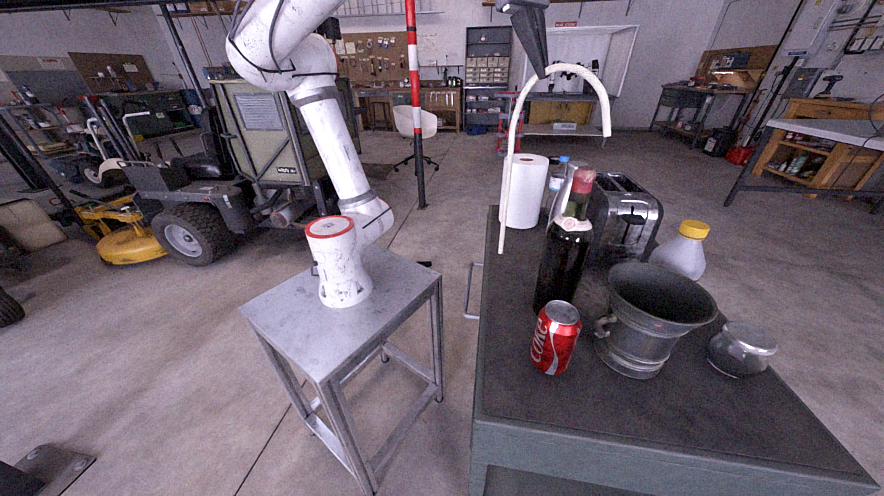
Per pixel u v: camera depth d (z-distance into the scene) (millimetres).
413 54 2199
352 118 2199
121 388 1285
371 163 4325
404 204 2997
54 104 5155
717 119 4918
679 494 425
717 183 3409
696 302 416
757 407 416
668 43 5377
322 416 1170
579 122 5883
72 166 3423
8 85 4656
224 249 2056
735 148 4056
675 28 5250
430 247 2268
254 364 1382
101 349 1469
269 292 803
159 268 2071
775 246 2216
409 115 3878
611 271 459
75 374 1348
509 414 412
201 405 1215
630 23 5314
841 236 2331
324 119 676
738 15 4643
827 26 3310
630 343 431
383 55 6202
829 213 2691
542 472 460
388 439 972
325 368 596
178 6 6107
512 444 427
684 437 384
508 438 419
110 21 5820
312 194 2186
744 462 362
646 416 408
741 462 362
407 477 991
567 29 4486
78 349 1471
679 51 5412
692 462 374
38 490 960
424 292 810
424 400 1085
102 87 5760
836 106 3086
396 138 5874
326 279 719
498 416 414
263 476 999
